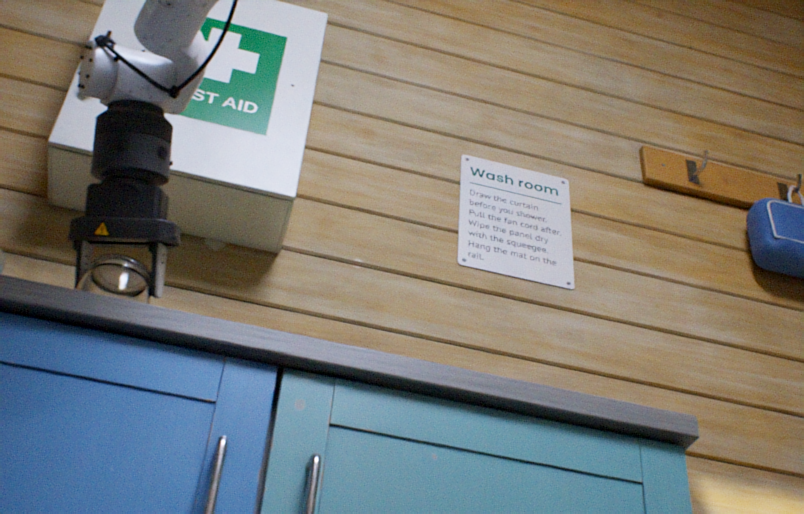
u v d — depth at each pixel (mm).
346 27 1965
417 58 1962
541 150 1896
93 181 1473
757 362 1715
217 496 901
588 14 2209
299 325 1510
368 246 1640
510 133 1901
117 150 1114
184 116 1510
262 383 1016
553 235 1765
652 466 1082
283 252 1586
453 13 2080
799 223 1826
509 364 1571
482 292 1653
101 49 1125
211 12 1667
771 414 1653
